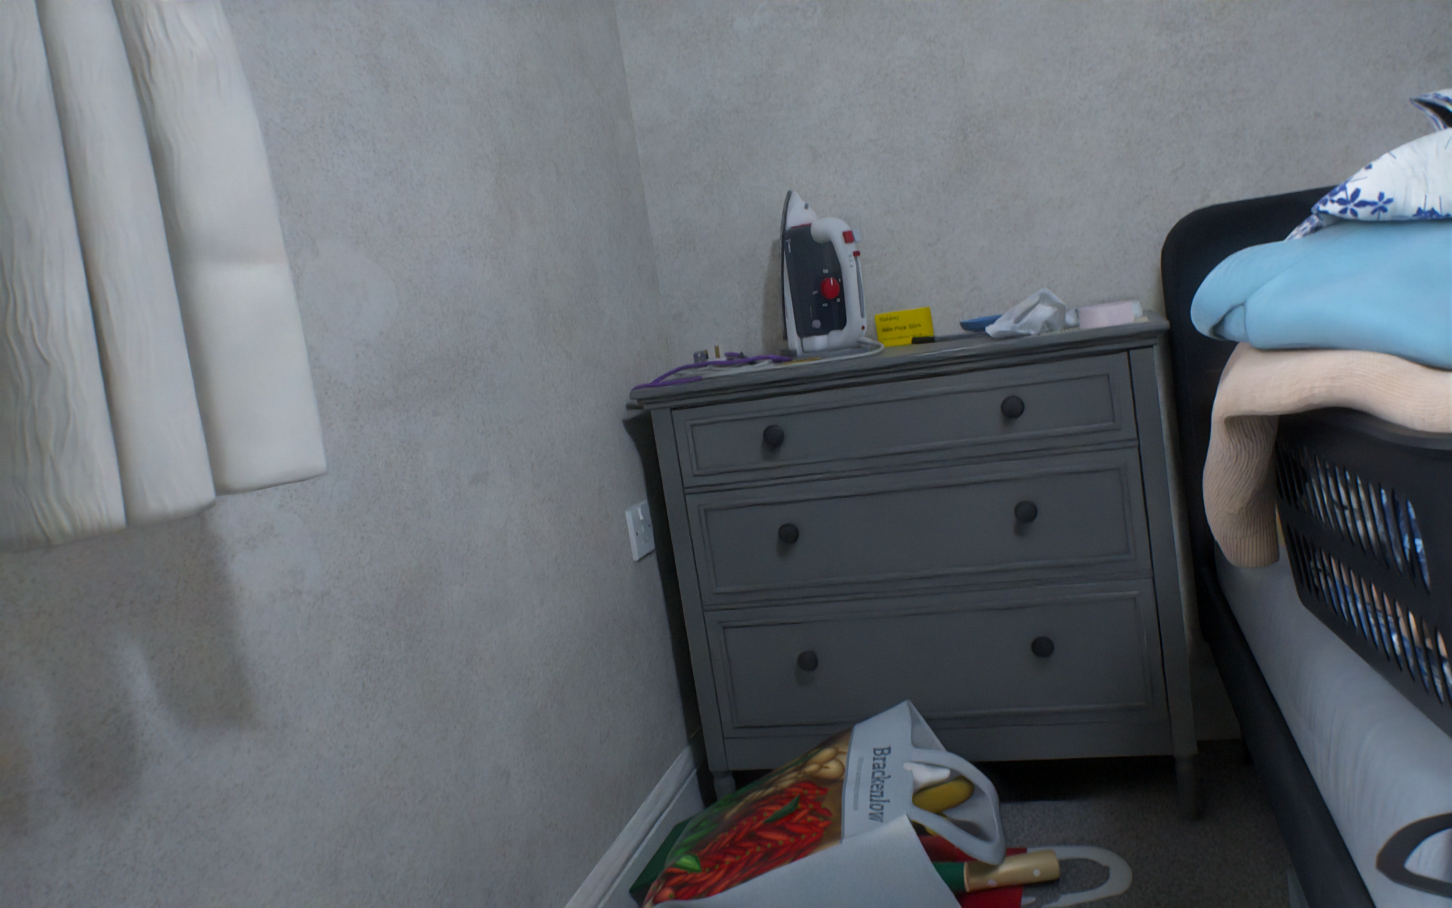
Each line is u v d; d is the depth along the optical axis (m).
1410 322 0.825
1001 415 1.717
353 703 1.147
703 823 1.737
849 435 1.781
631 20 2.097
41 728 0.810
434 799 1.263
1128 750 1.747
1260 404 0.933
